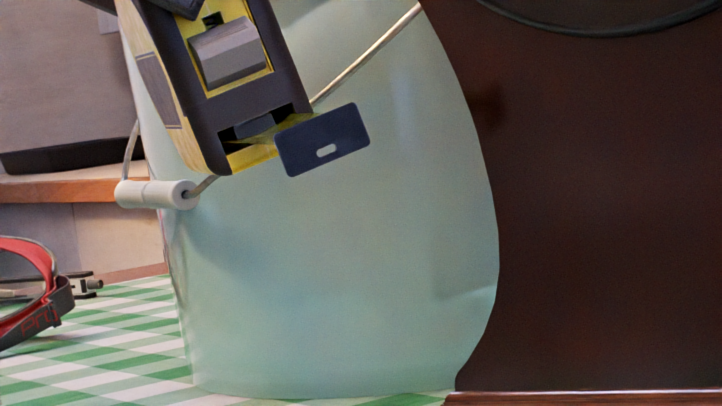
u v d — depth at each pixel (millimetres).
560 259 533
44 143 2983
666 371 519
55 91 2992
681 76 504
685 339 515
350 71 719
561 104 525
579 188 526
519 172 536
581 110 522
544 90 527
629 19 499
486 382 553
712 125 501
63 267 2235
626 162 517
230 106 592
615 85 515
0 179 2493
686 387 517
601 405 528
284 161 506
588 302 530
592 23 505
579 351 534
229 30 589
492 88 536
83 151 2478
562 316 535
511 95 533
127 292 1329
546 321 538
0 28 2943
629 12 499
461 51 540
